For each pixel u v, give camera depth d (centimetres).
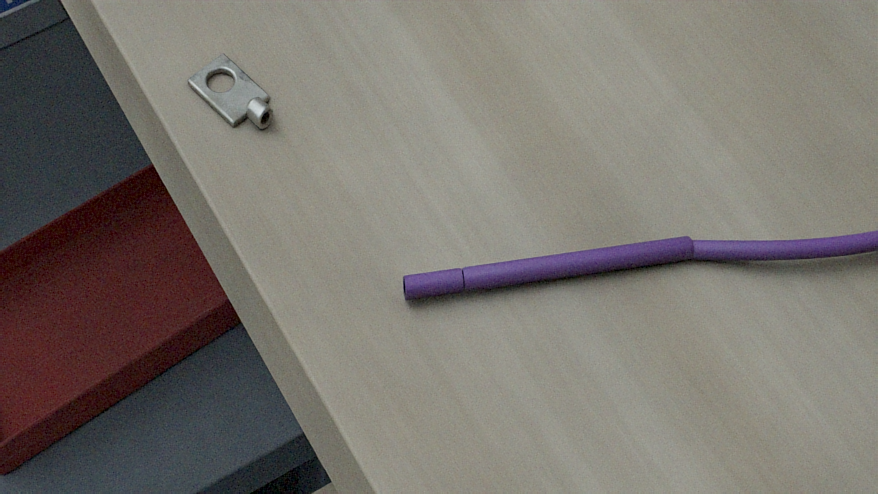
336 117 38.8
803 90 40.1
